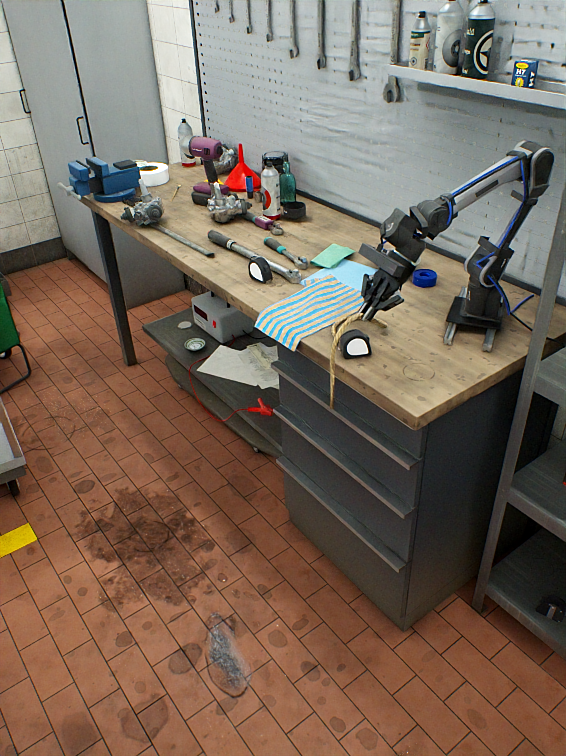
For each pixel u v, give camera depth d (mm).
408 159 2027
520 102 1648
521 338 1641
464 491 1770
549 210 1698
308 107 2318
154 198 2362
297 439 2012
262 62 2433
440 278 1927
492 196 1825
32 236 4107
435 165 1949
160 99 3240
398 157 2058
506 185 1774
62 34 2892
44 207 4070
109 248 2855
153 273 3679
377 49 1961
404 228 1457
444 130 1873
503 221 1577
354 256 2073
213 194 2372
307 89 2322
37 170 3942
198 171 2842
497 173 1468
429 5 1757
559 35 1506
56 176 3781
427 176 1990
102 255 2878
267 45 2409
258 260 1918
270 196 2286
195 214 2421
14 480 2448
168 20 2901
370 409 1622
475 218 1902
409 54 1784
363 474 1751
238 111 2684
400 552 1766
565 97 1448
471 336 1657
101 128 3130
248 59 2496
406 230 1461
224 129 2822
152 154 3350
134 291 3657
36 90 3493
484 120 1753
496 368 1537
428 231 1486
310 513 2139
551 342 1633
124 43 3017
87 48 2929
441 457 1595
